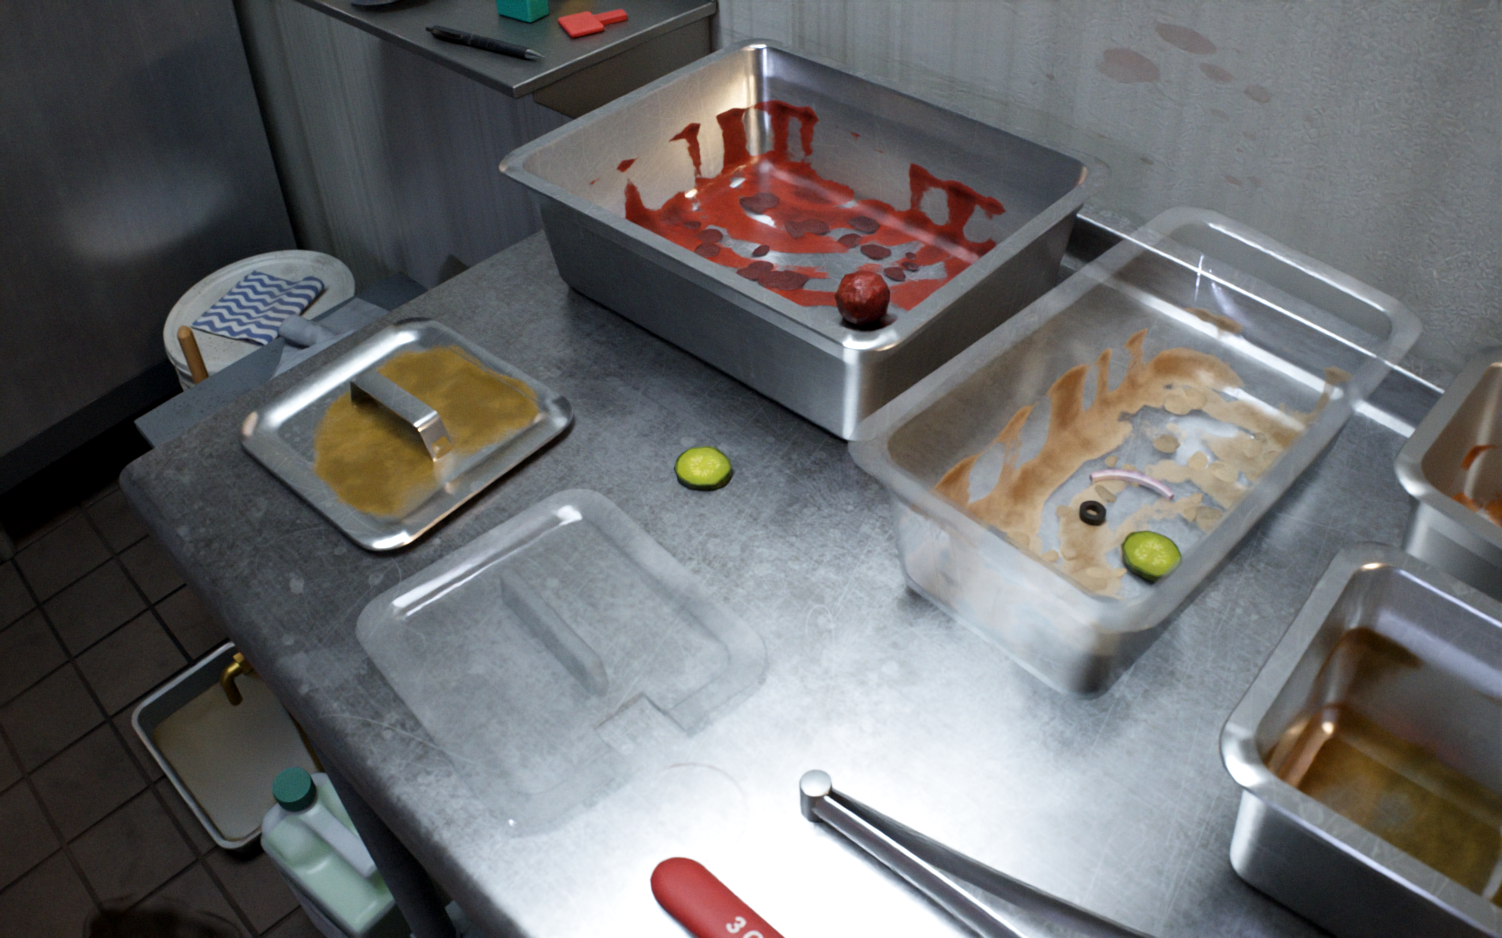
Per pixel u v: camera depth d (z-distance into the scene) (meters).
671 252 0.715
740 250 0.889
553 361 0.806
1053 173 0.801
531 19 1.030
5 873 1.480
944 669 0.613
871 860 0.537
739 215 0.923
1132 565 0.649
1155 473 0.706
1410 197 0.691
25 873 1.486
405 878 1.071
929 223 0.890
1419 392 0.709
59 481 2.073
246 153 1.902
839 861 0.537
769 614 0.644
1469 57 0.616
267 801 1.576
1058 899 0.492
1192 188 0.810
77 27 1.580
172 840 1.534
